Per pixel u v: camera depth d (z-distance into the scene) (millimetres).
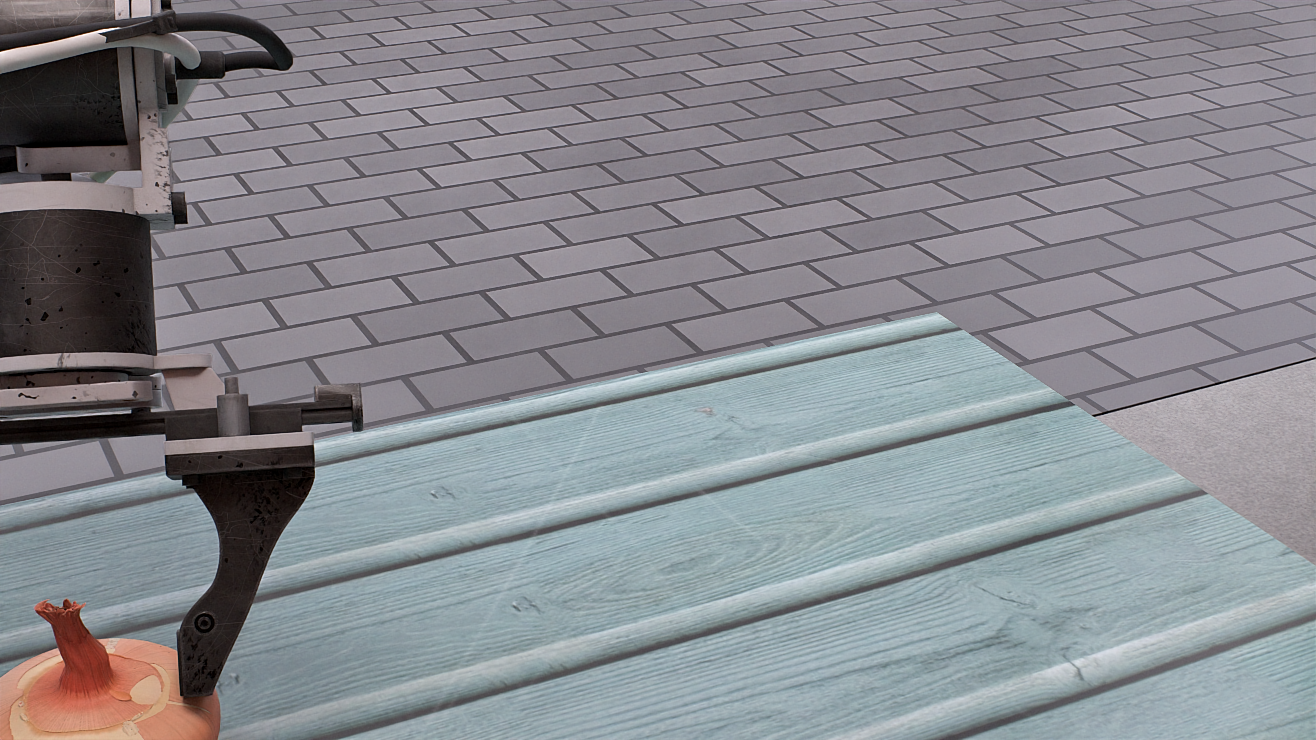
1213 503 694
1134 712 571
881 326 840
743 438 736
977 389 781
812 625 614
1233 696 580
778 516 680
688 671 588
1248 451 2388
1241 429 2446
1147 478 711
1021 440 739
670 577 640
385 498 687
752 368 797
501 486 697
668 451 725
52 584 628
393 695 573
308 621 610
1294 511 2245
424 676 583
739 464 716
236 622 506
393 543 657
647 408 759
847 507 687
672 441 733
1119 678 588
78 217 491
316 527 666
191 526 665
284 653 593
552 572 641
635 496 692
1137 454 730
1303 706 575
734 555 654
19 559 642
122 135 518
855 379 788
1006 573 646
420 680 581
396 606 620
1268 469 2343
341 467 708
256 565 508
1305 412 2496
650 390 775
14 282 485
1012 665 594
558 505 684
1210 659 599
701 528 671
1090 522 679
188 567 640
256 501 508
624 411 757
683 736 557
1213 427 2450
